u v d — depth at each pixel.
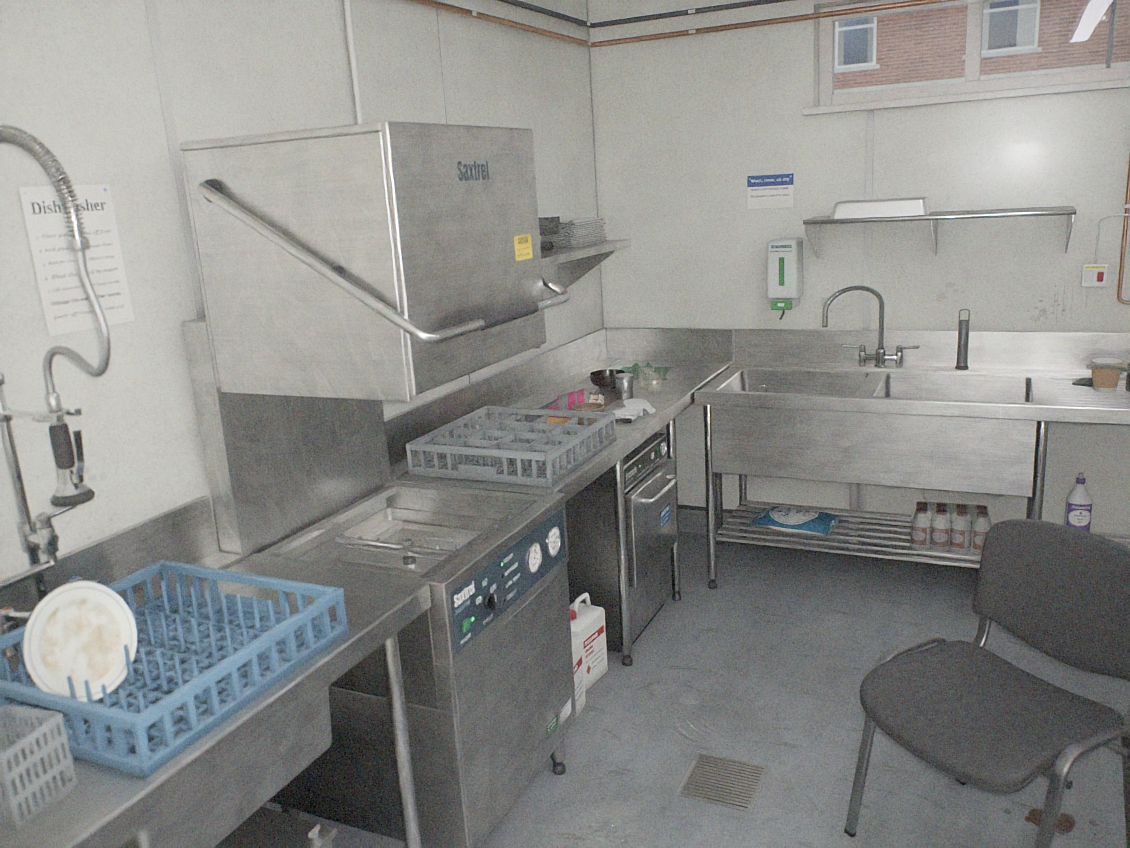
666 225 4.264
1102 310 3.611
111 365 2.043
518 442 2.990
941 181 3.736
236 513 2.274
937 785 2.626
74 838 1.291
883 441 3.475
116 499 2.073
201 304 2.258
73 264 1.942
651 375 4.116
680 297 4.322
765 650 3.423
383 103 2.868
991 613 2.435
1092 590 2.207
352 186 1.887
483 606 2.207
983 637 2.473
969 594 3.761
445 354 2.049
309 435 2.500
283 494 2.421
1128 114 3.417
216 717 1.557
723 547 4.387
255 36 2.375
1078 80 3.556
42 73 1.863
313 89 2.580
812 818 2.525
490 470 2.767
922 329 3.908
